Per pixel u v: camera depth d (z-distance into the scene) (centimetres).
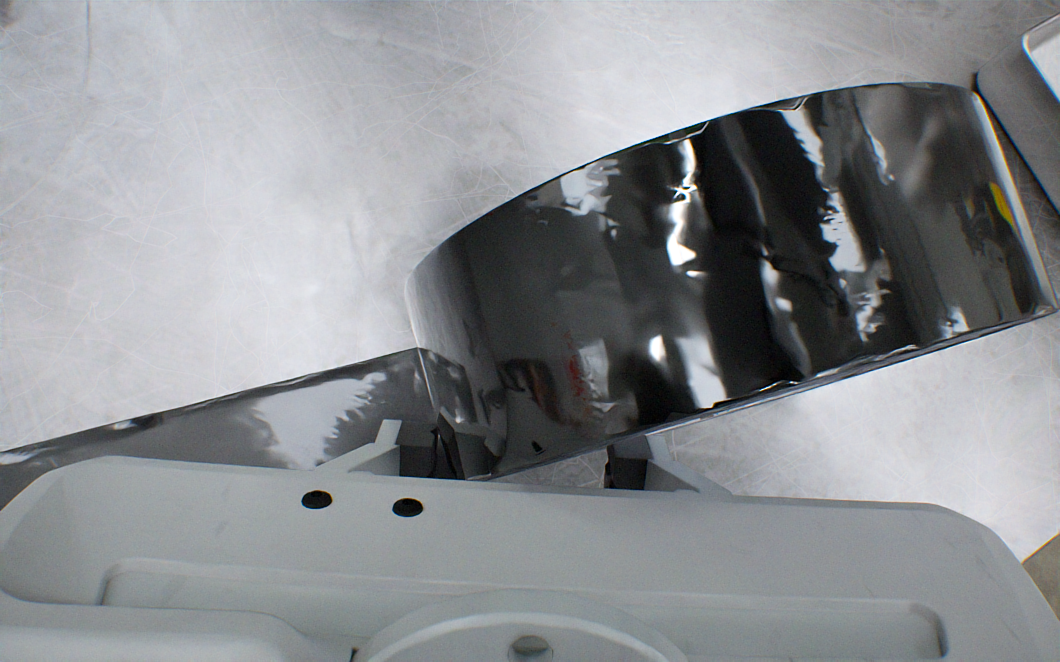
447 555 15.4
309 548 15.3
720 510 17.4
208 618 11.7
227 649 11.2
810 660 13.2
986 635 13.8
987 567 15.8
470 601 12.2
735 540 16.4
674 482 20.5
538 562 15.4
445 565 15.1
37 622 11.5
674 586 14.9
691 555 15.8
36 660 11.1
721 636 14.0
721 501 17.7
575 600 12.2
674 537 16.4
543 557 15.5
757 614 14.6
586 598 12.3
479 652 11.9
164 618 11.6
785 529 16.8
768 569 15.5
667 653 12.2
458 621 11.8
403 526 16.2
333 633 13.5
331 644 12.7
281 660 11.3
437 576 14.8
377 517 16.4
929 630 14.3
